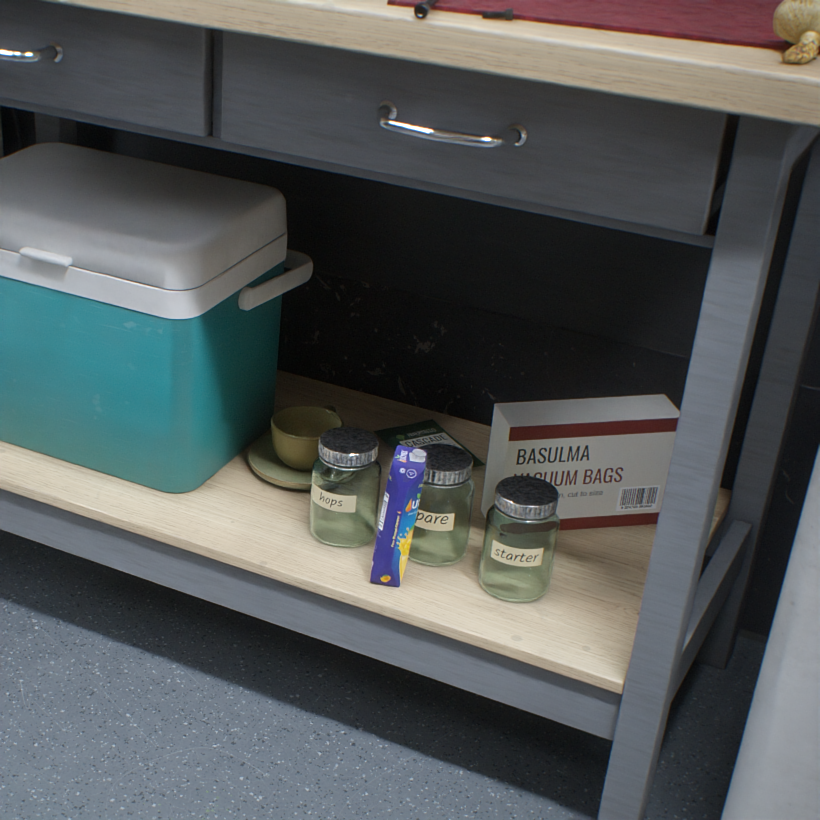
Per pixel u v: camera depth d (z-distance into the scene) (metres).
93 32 1.511
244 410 1.930
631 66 1.206
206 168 2.156
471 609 1.670
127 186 1.861
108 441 1.875
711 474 1.400
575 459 1.763
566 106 1.305
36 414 1.916
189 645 2.012
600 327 1.965
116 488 1.878
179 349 1.755
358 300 2.126
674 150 1.276
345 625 1.728
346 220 2.081
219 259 1.746
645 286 1.908
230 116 1.477
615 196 1.320
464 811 1.748
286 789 1.773
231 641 2.023
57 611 2.072
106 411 1.852
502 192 1.371
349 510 1.739
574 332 1.983
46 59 1.536
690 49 1.207
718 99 1.184
